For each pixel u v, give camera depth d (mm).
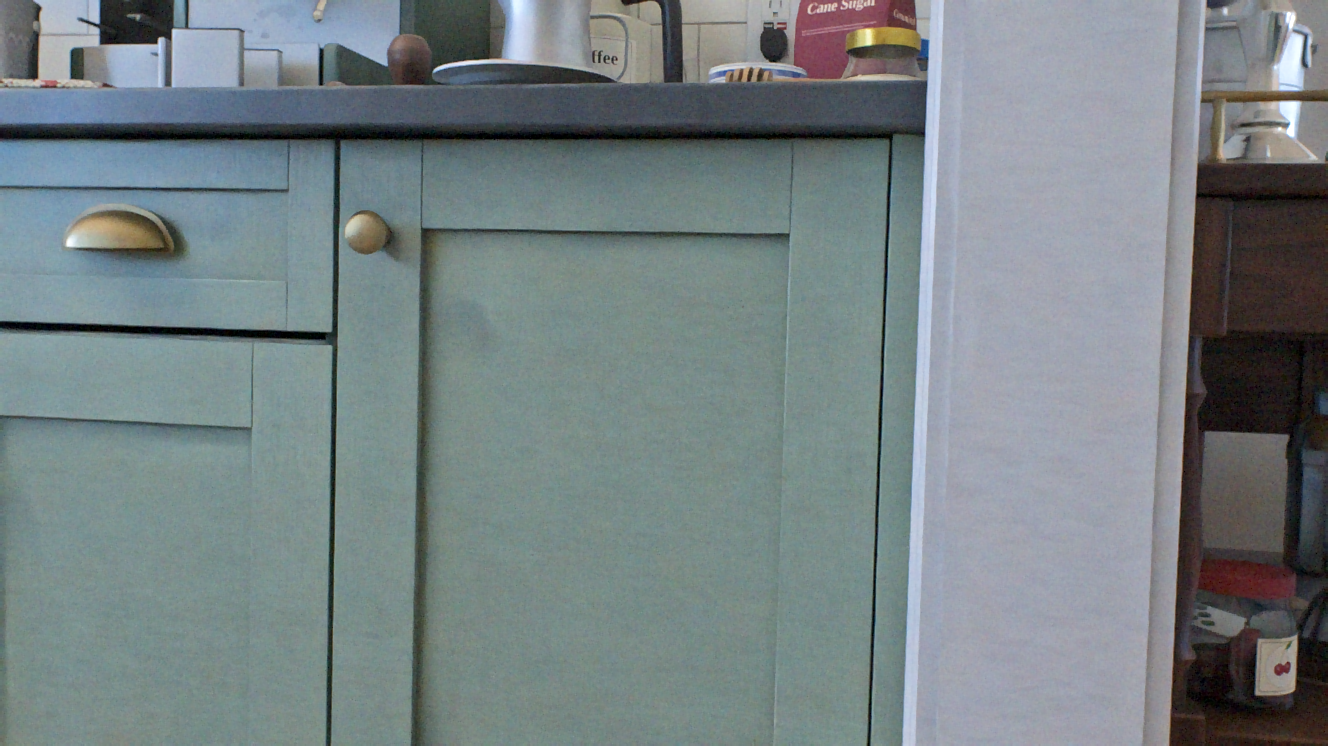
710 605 942
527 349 963
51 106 992
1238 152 930
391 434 981
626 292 945
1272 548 2408
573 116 904
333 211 984
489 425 973
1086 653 744
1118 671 741
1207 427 1642
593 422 955
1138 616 737
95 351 1033
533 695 975
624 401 949
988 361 748
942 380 758
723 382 933
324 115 944
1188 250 726
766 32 1480
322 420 993
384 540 987
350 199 980
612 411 951
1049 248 738
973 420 752
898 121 856
